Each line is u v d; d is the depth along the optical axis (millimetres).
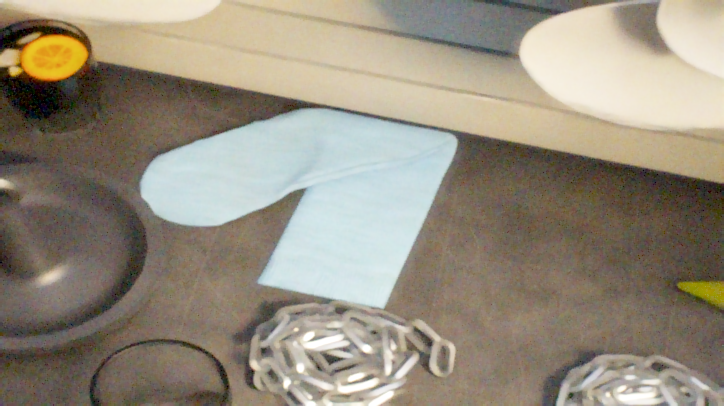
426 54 1241
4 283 1242
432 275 1285
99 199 1277
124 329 1264
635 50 981
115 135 1374
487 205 1323
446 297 1273
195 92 1398
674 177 1334
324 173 1318
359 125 1347
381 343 1207
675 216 1312
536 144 1329
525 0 1135
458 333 1254
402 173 1334
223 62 1340
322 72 1311
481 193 1330
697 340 1245
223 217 1313
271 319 1246
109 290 1239
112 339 1259
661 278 1278
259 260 1298
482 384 1228
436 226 1312
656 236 1301
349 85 1320
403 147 1333
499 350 1245
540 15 1148
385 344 1205
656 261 1287
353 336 1210
